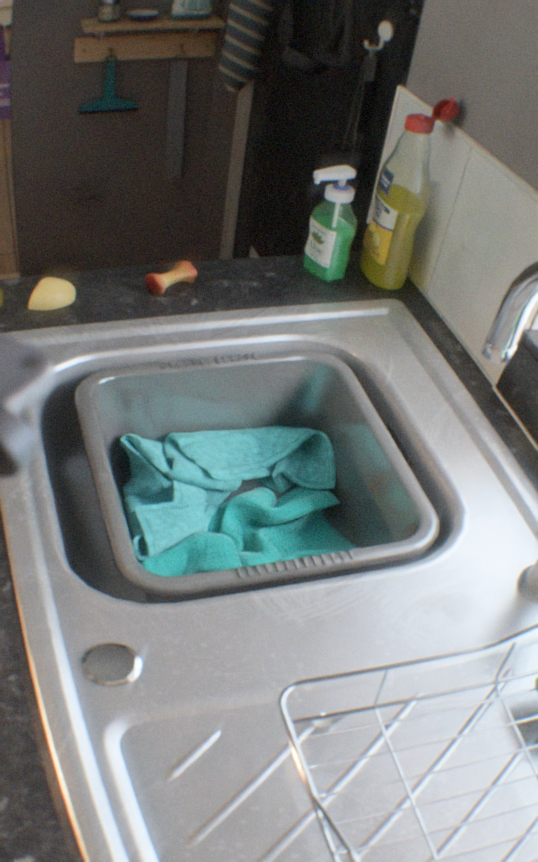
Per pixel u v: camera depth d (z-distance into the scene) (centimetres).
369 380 99.0
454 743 64.6
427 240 105.7
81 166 202.1
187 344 97.6
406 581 76.1
